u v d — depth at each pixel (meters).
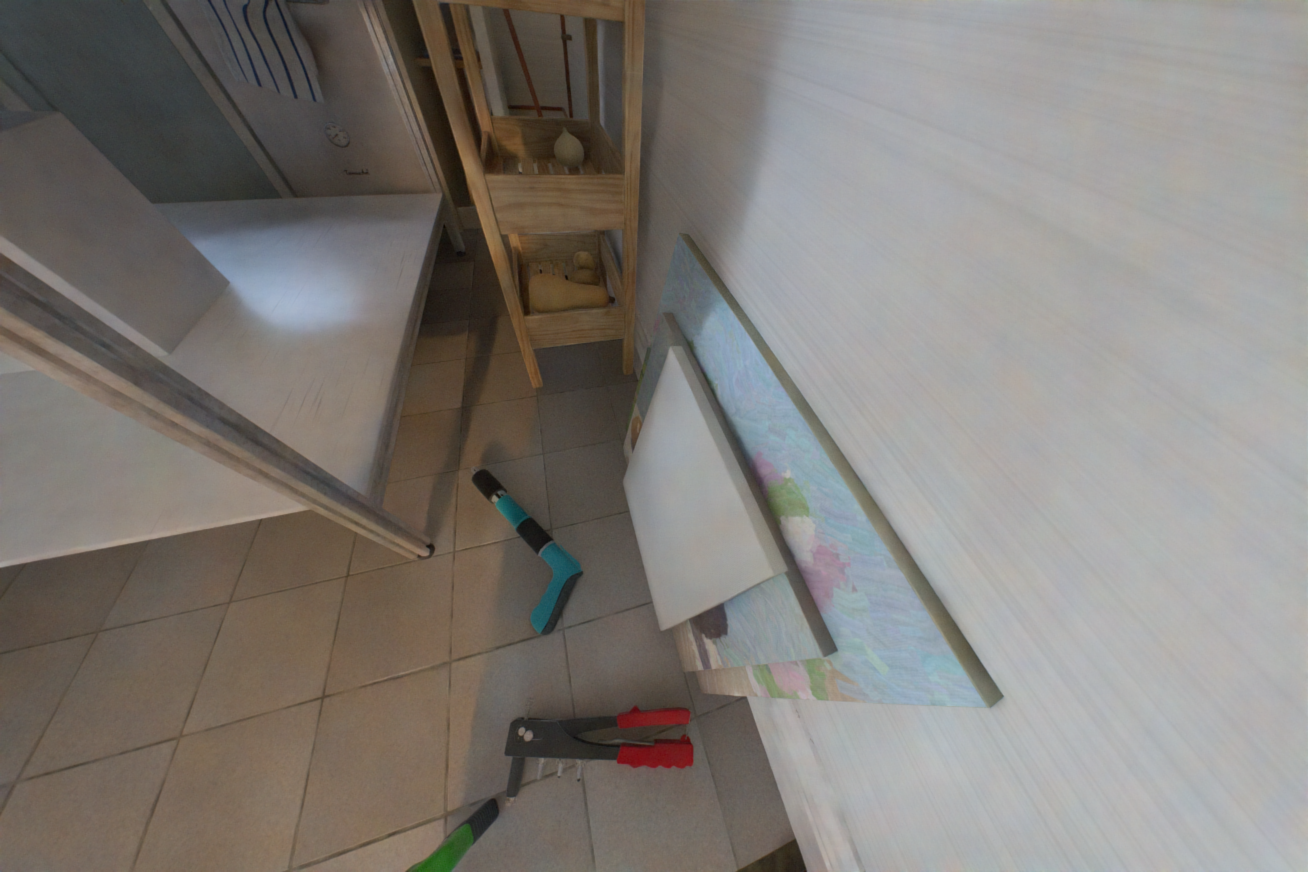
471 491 0.736
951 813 0.232
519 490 0.750
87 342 0.214
